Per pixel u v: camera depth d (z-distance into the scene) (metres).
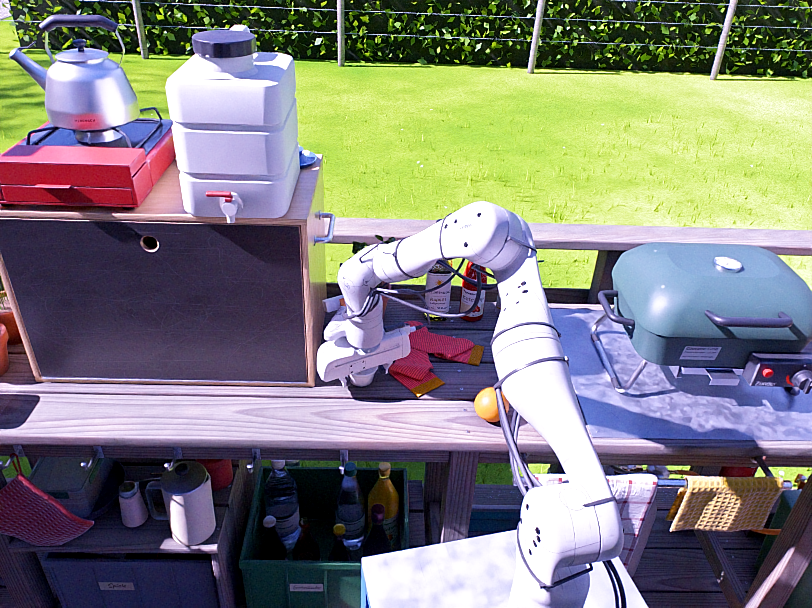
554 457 1.373
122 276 1.261
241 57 1.070
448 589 1.012
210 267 1.254
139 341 1.344
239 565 1.561
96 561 1.547
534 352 0.842
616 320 1.394
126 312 1.306
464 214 0.964
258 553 1.770
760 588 1.665
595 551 0.738
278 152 1.131
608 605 1.000
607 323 1.666
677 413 1.387
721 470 2.002
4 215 1.188
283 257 1.245
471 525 2.046
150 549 1.468
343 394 1.401
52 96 1.223
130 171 1.148
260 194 1.162
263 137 1.107
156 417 1.321
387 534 1.790
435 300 1.610
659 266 1.377
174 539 1.483
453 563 1.051
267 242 1.227
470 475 1.386
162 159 1.306
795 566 1.574
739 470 1.955
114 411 1.331
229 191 1.158
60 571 1.568
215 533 1.506
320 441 1.285
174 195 1.269
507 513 2.037
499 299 1.654
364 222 1.699
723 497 1.314
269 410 1.350
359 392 1.408
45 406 1.335
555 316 1.684
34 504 1.376
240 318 1.318
